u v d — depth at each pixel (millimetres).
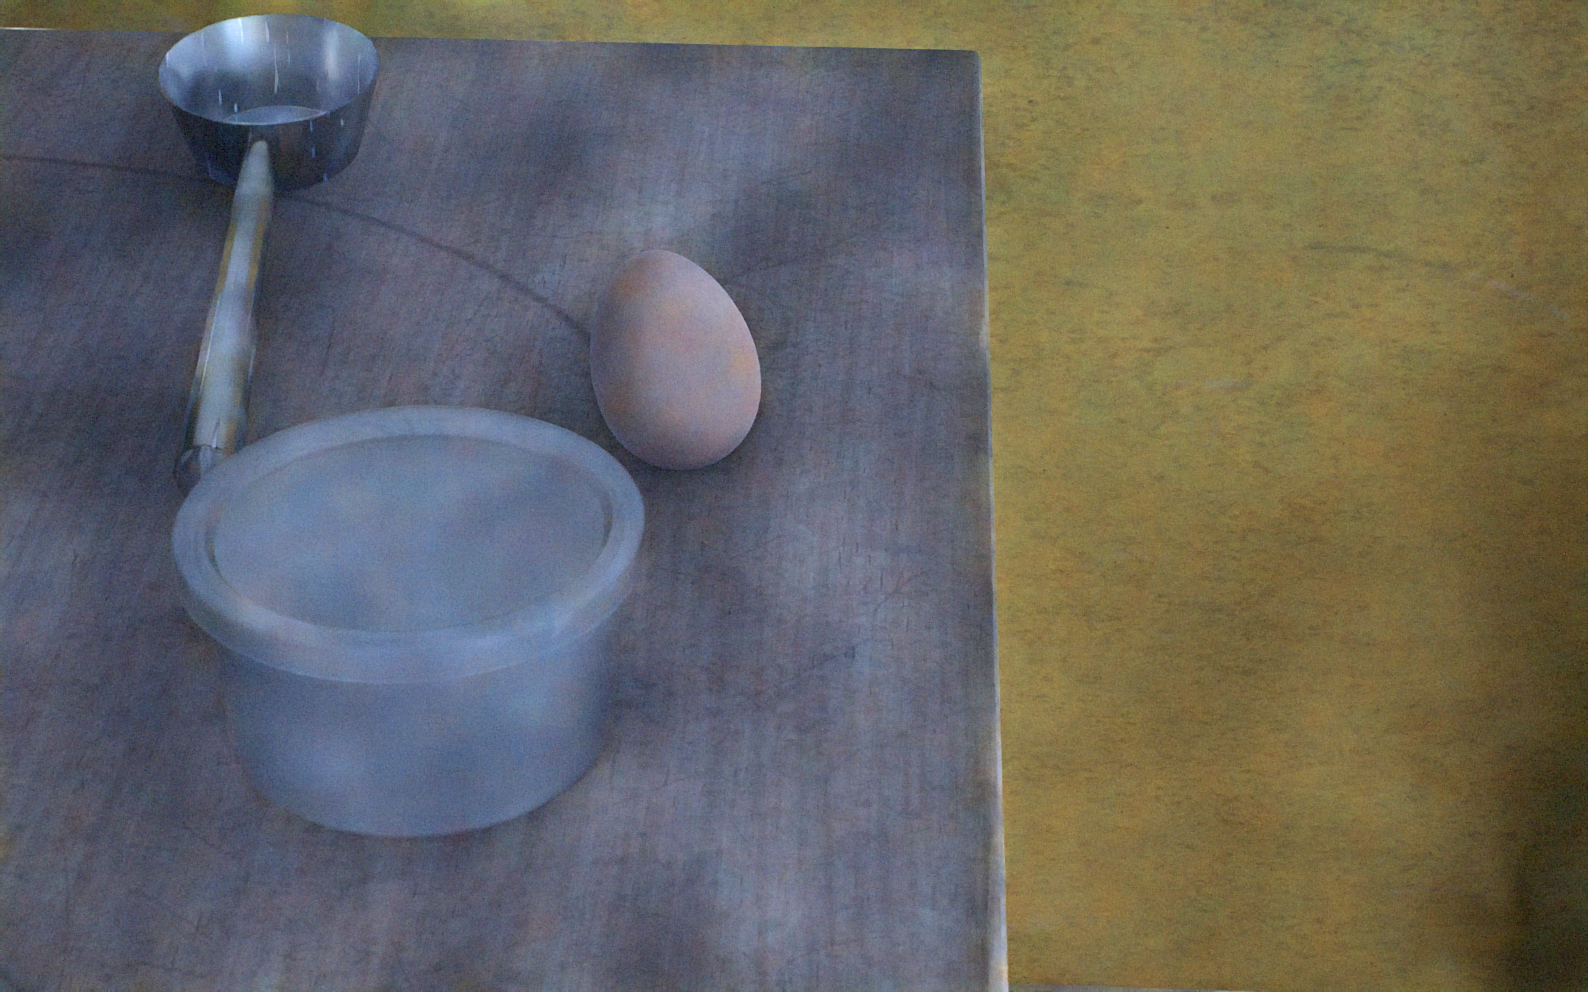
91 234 896
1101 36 1461
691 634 713
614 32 1472
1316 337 1538
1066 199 1506
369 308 856
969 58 1014
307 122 899
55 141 953
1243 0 1448
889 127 965
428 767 667
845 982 605
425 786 661
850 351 835
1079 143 1490
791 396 813
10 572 735
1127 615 1628
